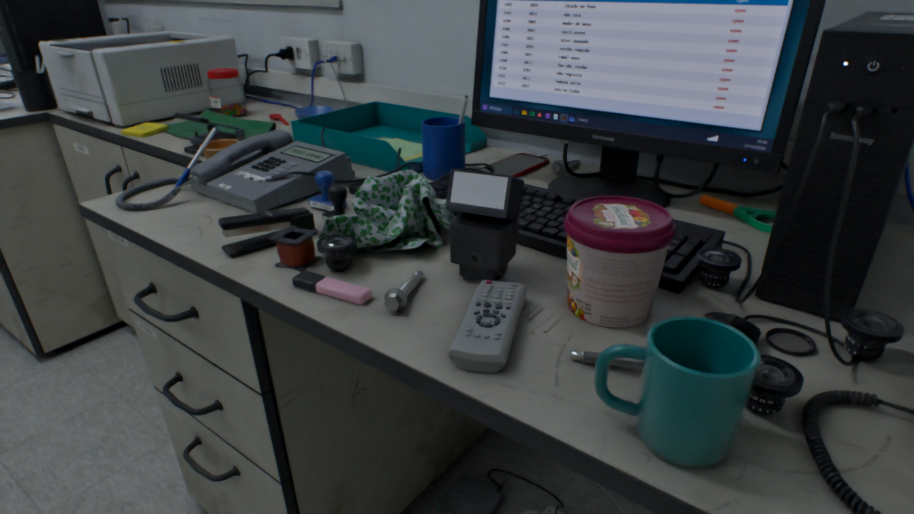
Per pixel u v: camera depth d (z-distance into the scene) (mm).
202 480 1202
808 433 464
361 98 1502
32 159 1641
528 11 928
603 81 887
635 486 440
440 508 1290
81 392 1686
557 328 621
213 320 860
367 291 672
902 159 535
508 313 605
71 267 1800
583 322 631
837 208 583
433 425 1269
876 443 467
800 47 730
